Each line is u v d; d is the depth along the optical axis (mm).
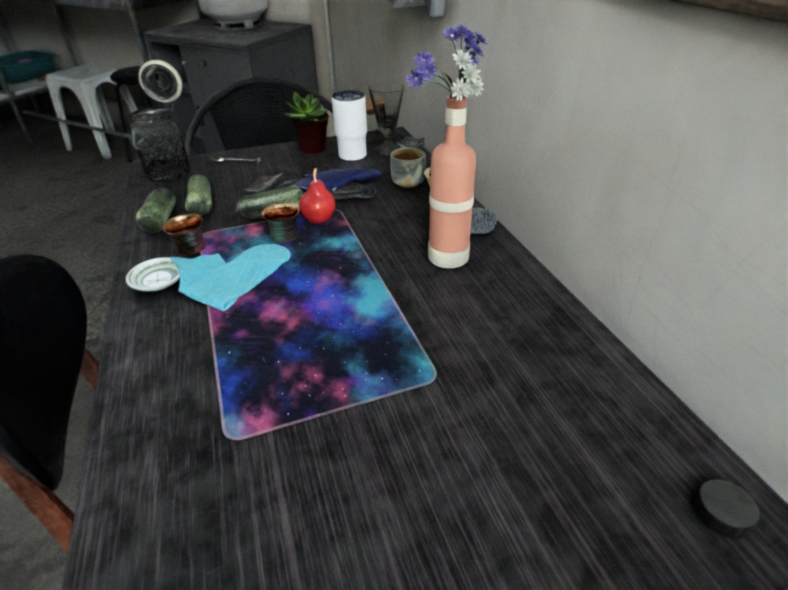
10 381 712
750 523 545
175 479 619
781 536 556
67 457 1493
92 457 645
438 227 912
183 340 813
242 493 603
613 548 547
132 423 686
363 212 1136
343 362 767
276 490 605
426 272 951
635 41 722
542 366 758
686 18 640
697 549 546
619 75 763
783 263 588
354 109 1277
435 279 933
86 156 3240
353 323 837
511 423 677
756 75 573
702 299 705
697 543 551
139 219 1044
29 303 819
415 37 1464
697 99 648
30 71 3402
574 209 932
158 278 932
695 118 656
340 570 533
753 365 653
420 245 1025
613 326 897
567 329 821
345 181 1190
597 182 858
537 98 968
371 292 902
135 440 664
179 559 544
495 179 1190
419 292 903
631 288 834
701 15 620
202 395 723
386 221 1103
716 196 651
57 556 1270
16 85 3333
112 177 2992
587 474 616
